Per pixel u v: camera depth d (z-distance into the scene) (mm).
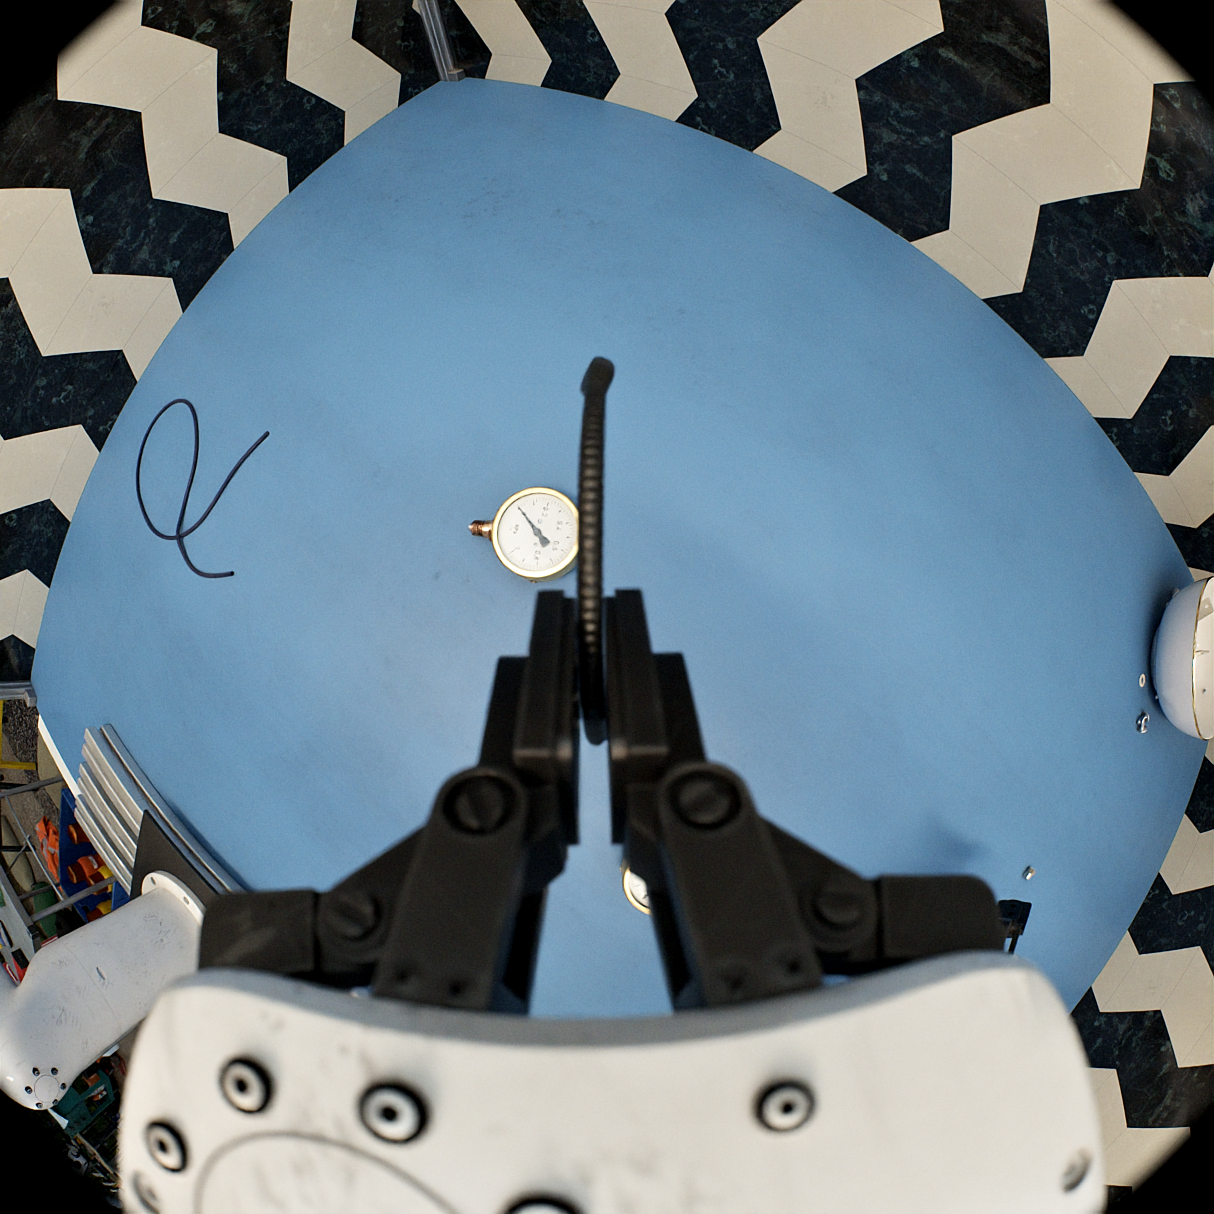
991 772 337
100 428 336
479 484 349
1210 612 262
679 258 362
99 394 309
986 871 331
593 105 380
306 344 357
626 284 360
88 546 345
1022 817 334
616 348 356
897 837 334
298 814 332
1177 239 109
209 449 351
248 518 347
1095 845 331
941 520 350
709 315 359
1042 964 321
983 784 337
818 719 340
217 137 221
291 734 337
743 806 54
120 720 334
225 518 347
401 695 339
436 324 357
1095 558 350
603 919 330
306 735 337
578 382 354
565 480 349
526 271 361
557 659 72
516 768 65
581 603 85
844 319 360
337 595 343
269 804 332
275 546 346
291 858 330
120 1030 120
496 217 365
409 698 339
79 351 249
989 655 343
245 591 343
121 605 341
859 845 334
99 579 343
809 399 355
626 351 356
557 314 358
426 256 362
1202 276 109
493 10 254
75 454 314
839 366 357
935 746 339
